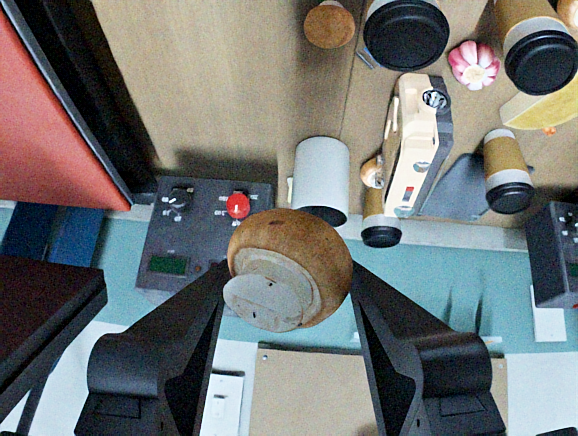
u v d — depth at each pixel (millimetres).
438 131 393
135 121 557
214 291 140
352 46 410
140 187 611
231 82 476
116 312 695
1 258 428
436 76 436
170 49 429
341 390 637
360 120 524
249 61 442
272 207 563
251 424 608
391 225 599
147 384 88
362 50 414
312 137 561
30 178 443
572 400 636
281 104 508
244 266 148
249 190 533
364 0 356
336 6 342
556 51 258
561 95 391
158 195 526
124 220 776
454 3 343
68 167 413
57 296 366
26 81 284
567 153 530
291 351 664
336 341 688
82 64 414
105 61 446
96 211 656
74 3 364
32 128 346
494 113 478
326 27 347
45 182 450
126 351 92
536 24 263
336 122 532
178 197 505
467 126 509
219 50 429
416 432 92
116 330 681
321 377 646
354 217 775
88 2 364
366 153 592
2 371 256
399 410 121
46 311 337
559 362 669
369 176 592
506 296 728
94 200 487
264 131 563
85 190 463
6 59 259
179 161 652
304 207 590
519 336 693
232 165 652
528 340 690
